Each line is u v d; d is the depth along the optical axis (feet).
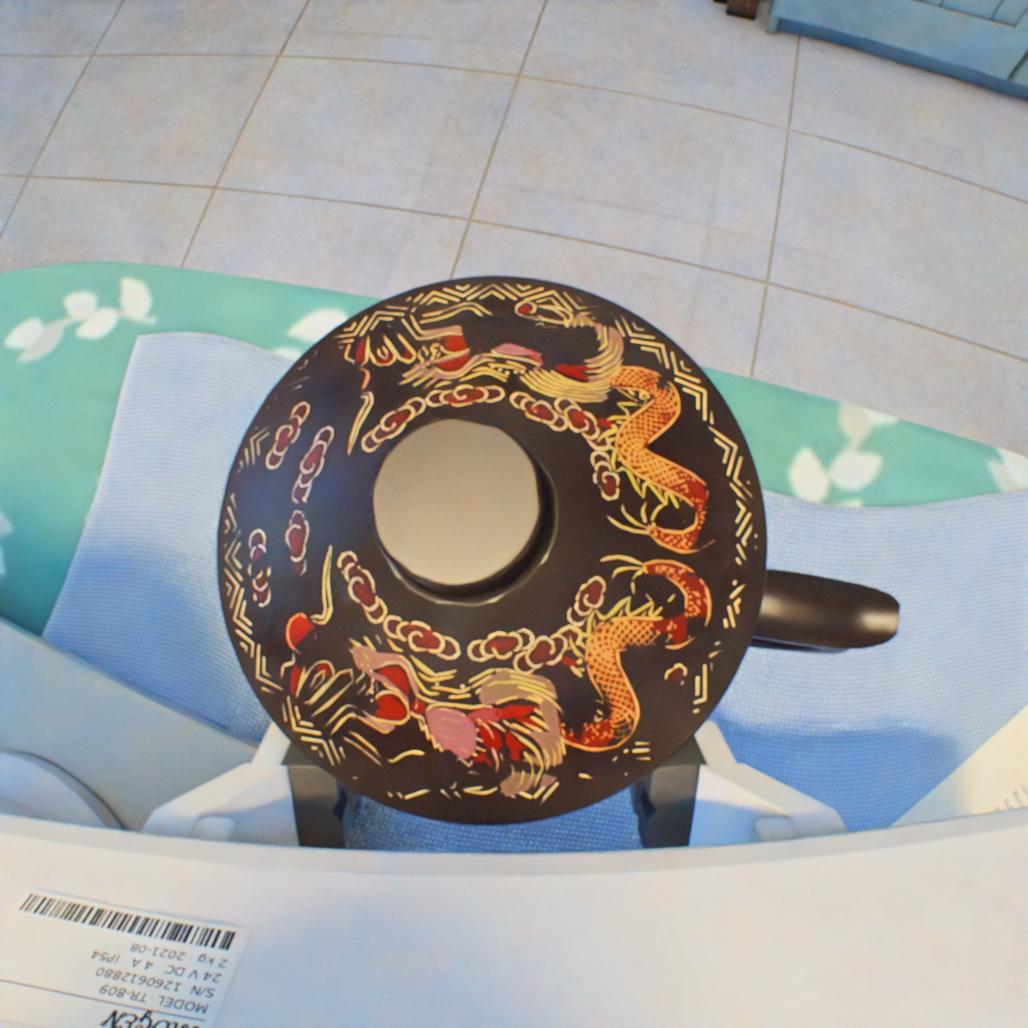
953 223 3.892
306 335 0.861
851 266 3.893
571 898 0.267
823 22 3.867
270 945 0.237
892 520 0.768
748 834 0.375
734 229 3.979
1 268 4.382
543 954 0.240
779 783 0.380
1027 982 0.207
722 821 0.392
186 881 0.264
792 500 0.781
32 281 0.916
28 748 0.760
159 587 0.823
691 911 0.258
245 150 4.338
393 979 0.227
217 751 0.743
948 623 0.746
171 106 4.474
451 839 0.753
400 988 0.223
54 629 0.822
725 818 0.390
